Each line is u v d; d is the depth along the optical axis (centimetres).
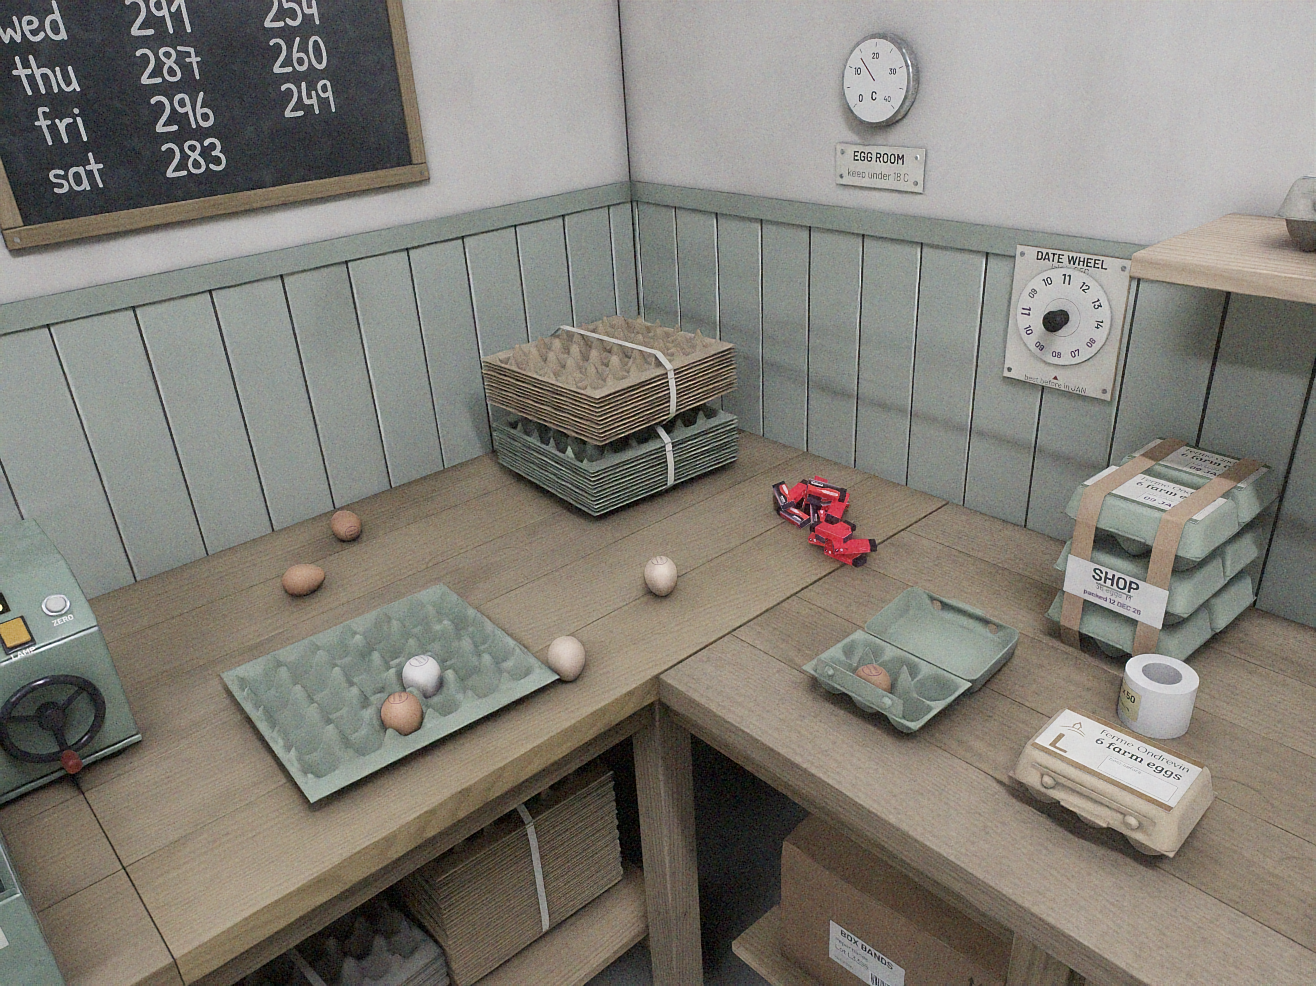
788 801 211.8
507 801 118.3
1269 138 109.8
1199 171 116.1
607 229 190.2
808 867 137.2
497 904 144.1
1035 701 113.6
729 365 165.8
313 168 148.4
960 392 151.0
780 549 147.8
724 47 162.3
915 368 155.7
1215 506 108.1
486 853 139.3
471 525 160.1
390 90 152.7
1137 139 120.0
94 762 112.9
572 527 157.6
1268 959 82.5
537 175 176.2
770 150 162.5
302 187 147.7
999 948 121.7
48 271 130.5
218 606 141.9
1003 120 131.6
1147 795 90.0
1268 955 82.8
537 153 174.8
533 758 111.8
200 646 132.9
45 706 104.9
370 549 154.7
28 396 133.2
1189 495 110.6
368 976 140.9
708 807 211.5
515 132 170.6
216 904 93.6
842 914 135.5
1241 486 111.9
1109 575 113.4
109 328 137.3
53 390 135.0
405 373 170.3
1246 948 83.5
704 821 207.9
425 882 138.8
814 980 146.1
